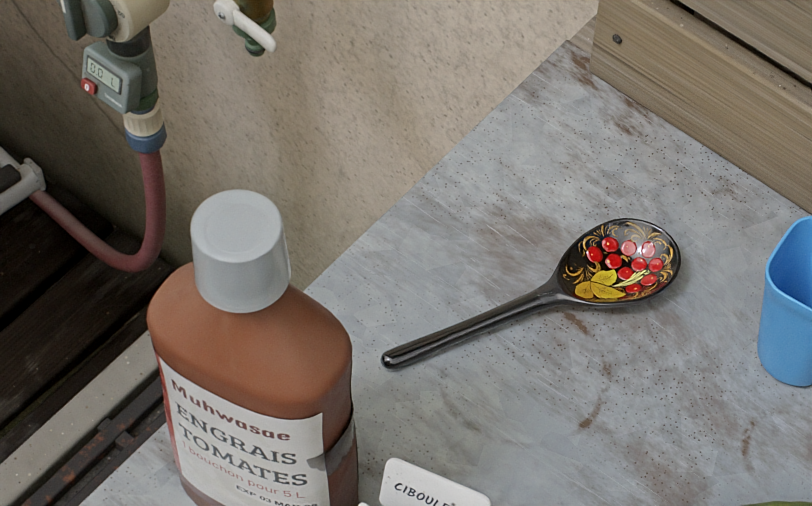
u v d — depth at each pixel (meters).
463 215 1.150
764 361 1.107
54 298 2.059
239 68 1.710
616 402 1.092
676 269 1.124
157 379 1.944
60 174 2.167
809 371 1.089
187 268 0.883
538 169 1.177
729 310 1.138
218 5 1.320
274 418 0.879
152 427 1.913
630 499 1.058
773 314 1.054
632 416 1.088
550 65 1.225
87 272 2.082
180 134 1.888
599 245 1.136
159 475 1.028
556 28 1.363
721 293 1.144
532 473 1.059
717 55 1.130
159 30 1.756
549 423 1.079
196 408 0.905
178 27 1.728
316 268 1.913
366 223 1.772
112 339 2.044
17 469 1.866
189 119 1.851
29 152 2.178
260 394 0.863
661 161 1.194
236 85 1.738
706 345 1.122
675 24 1.137
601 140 1.197
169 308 0.866
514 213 1.156
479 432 1.070
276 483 0.939
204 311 0.849
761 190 1.192
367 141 1.658
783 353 1.081
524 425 1.076
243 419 0.889
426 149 1.604
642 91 1.203
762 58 1.244
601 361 1.106
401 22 1.487
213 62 1.734
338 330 0.879
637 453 1.075
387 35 1.513
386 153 1.652
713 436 1.089
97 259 2.093
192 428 0.928
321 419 0.890
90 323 2.049
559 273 1.116
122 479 1.024
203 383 0.877
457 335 1.089
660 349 1.116
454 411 1.075
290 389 0.861
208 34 1.701
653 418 1.090
